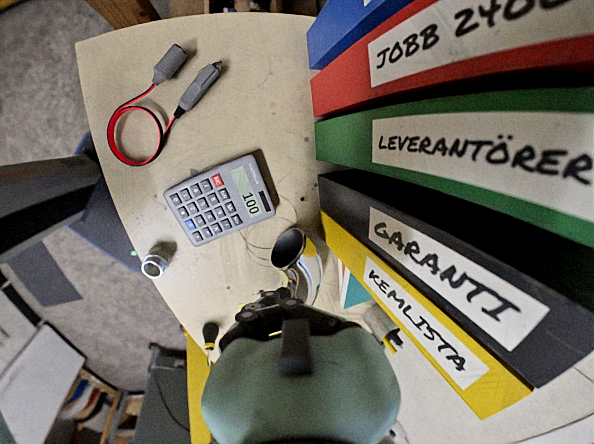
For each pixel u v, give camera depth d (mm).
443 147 90
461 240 90
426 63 81
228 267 304
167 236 249
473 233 93
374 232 180
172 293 285
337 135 206
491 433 212
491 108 58
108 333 983
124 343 1063
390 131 128
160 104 184
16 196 192
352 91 157
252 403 55
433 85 86
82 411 799
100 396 1011
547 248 63
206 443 489
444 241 102
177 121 200
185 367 1129
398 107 114
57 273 709
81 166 402
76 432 694
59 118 499
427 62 80
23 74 333
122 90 158
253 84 214
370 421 52
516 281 59
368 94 138
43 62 364
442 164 93
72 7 325
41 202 271
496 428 205
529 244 70
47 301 716
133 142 188
